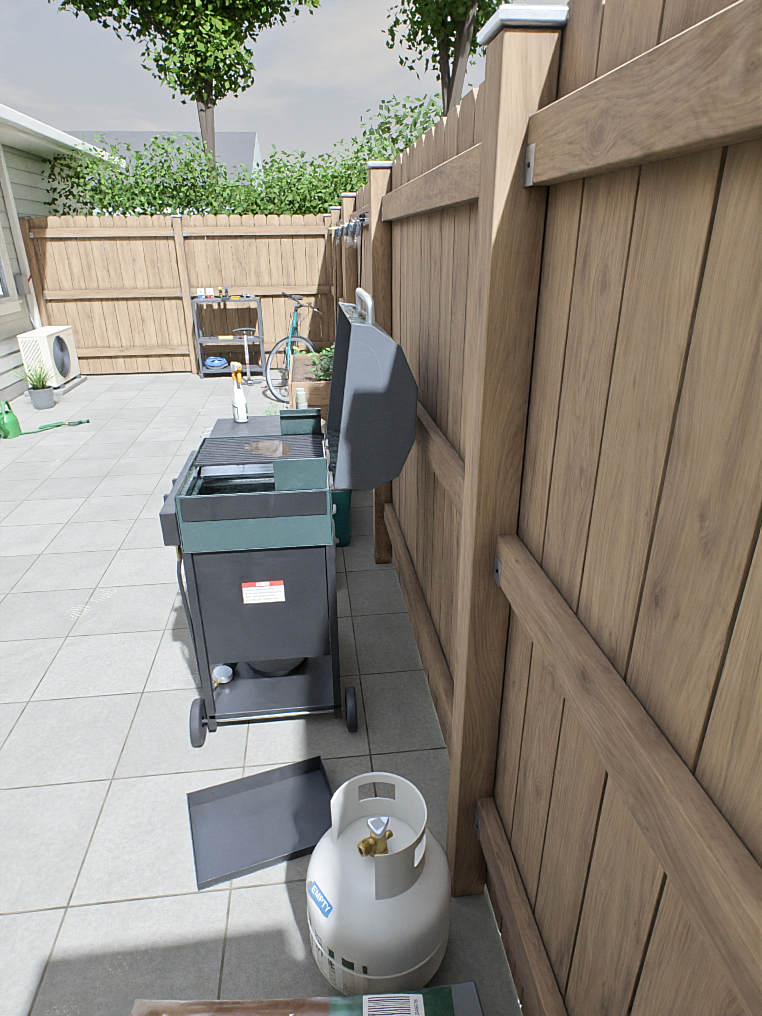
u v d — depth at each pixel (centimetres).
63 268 713.4
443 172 139.9
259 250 728.6
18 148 694.2
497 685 127.9
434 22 922.7
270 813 177.0
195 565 178.2
